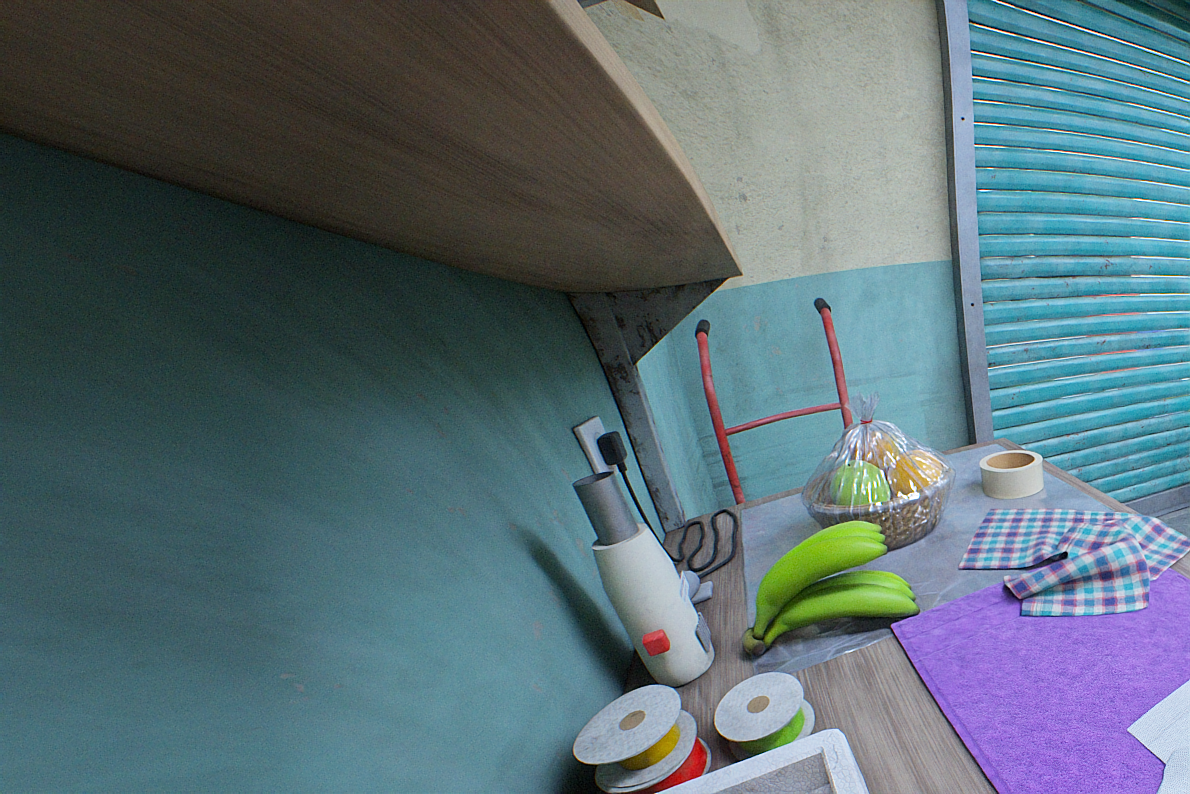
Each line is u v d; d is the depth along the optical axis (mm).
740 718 370
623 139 126
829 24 1006
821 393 1443
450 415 321
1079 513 767
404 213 234
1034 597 571
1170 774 369
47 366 215
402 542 262
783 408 1392
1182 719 418
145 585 201
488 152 145
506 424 366
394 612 246
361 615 236
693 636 439
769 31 959
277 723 207
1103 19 1296
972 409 1694
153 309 242
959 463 970
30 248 231
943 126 1267
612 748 292
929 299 1511
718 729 356
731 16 925
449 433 314
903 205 1326
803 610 485
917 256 1426
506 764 268
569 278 409
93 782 182
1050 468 939
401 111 132
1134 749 394
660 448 695
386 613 244
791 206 1149
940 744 400
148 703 192
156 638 198
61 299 227
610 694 398
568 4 96
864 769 374
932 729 414
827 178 1167
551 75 102
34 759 179
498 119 124
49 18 134
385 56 109
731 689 398
